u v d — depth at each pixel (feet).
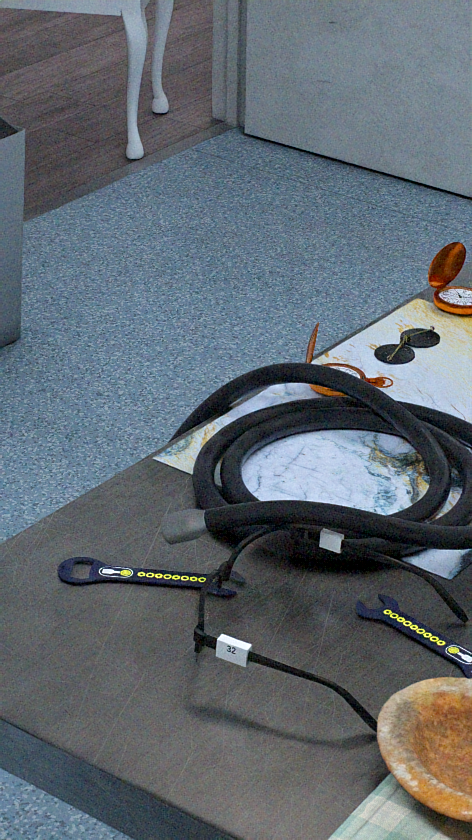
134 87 14.894
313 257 13.736
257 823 4.227
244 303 13.122
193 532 4.989
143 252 13.763
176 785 4.328
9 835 8.703
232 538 5.159
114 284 13.332
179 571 5.026
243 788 4.323
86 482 11.193
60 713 4.533
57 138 15.492
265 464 5.468
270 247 13.863
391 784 4.335
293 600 4.926
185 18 17.945
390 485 5.385
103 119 15.844
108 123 15.773
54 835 8.707
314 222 14.230
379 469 5.454
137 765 4.383
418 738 4.349
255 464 5.467
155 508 5.276
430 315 6.248
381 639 4.794
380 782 4.347
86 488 11.139
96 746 4.436
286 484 5.381
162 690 4.611
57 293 13.204
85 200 14.496
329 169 15.054
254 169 15.032
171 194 14.612
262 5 15.030
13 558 5.065
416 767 4.227
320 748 4.442
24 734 4.501
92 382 12.179
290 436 5.598
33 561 5.055
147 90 16.402
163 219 14.234
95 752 4.418
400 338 6.099
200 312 13.001
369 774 4.369
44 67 16.823
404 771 4.225
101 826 8.761
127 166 15.033
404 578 5.015
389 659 4.726
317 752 4.430
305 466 5.462
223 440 5.473
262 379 5.654
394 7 14.365
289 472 5.434
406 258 13.745
